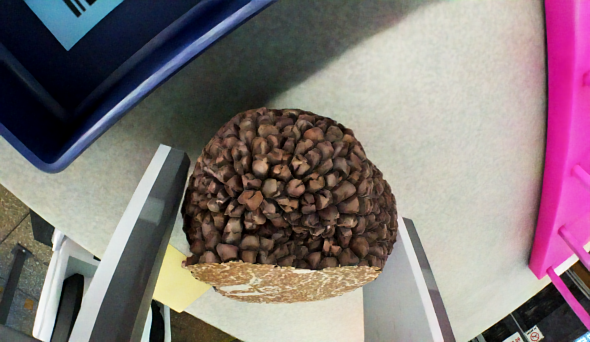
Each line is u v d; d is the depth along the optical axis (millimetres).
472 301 235
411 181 139
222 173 72
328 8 92
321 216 74
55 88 83
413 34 102
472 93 120
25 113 74
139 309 55
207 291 151
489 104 125
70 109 87
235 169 72
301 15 92
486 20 103
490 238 185
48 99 83
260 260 73
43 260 1143
